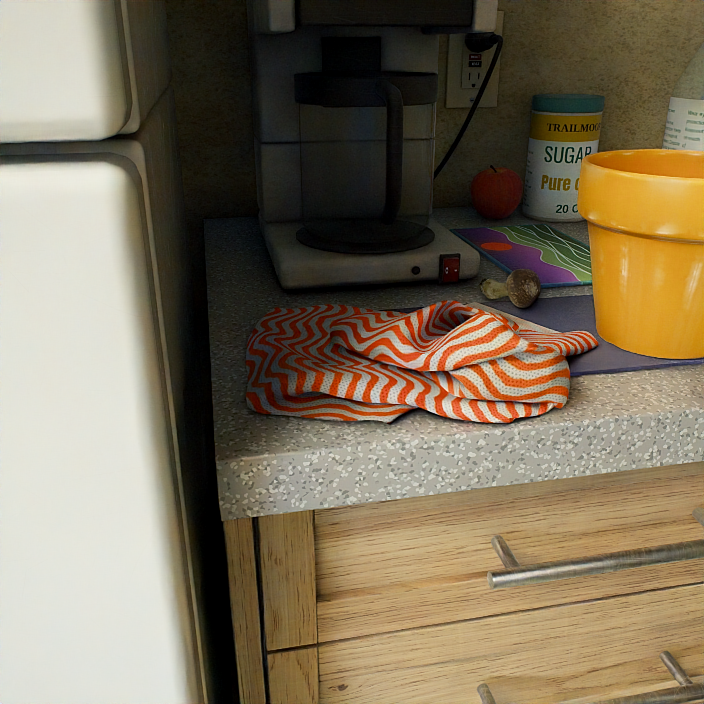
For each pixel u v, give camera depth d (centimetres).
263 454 39.1
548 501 50.7
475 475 42.4
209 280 68.1
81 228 27.5
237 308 60.8
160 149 46.2
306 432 41.3
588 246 77.8
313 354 50.4
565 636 55.4
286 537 46.3
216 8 83.3
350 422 42.4
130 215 28.1
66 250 27.7
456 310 49.4
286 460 39.3
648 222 44.6
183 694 38.1
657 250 45.7
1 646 34.3
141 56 36.6
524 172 99.0
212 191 91.4
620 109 98.2
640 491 52.1
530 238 81.1
